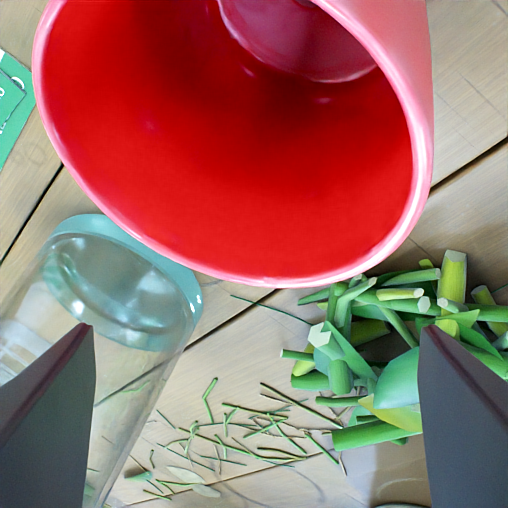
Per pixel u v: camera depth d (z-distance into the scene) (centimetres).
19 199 39.0
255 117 24.4
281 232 21.3
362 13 13.8
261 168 23.1
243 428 49.3
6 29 29.9
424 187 16.0
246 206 22.2
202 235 21.5
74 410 11.4
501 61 22.9
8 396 9.6
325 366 35.8
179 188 22.0
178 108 23.0
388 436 35.1
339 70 24.7
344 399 38.4
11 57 30.9
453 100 24.7
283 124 24.4
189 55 23.6
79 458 11.7
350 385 36.1
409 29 15.7
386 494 49.4
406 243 30.7
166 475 62.1
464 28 22.5
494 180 26.6
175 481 62.4
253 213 22.0
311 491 53.4
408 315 32.7
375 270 32.7
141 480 65.4
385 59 13.9
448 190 27.8
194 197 22.1
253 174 23.0
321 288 35.0
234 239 21.4
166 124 22.5
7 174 37.7
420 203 16.3
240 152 23.4
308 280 19.7
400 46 14.5
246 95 24.8
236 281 20.9
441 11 22.4
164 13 21.9
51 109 18.7
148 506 71.3
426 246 30.4
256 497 58.3
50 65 17.7
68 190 36.7
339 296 31.8
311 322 37.4
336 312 32.8
